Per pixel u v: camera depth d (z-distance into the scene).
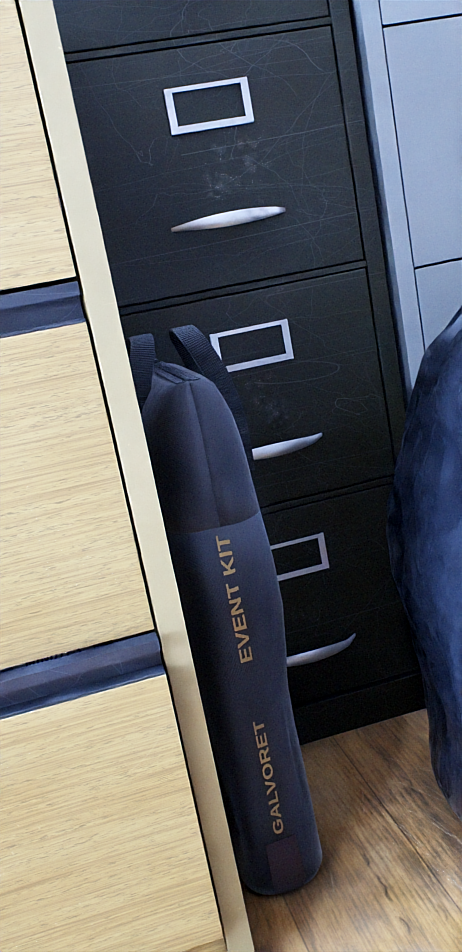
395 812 1.143
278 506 1.253
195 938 0.871
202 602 0.938
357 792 1.197
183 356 1.058
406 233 1.211
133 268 1.148
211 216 1.130
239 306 1.189
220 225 1.133
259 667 0.962
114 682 0.810
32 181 0.727
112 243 1.137
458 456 0.937
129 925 0.852
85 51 1.095
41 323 0.766
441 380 0.954
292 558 1.273
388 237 1.216
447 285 1.240
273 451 1.202
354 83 1.169
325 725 1.334
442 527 0.940
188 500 0.913
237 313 1.190
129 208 1.134
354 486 1.274
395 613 1.327
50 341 0.753
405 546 1.031
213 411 0.904
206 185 1.150
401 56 1.168
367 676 1.336
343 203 1.196
